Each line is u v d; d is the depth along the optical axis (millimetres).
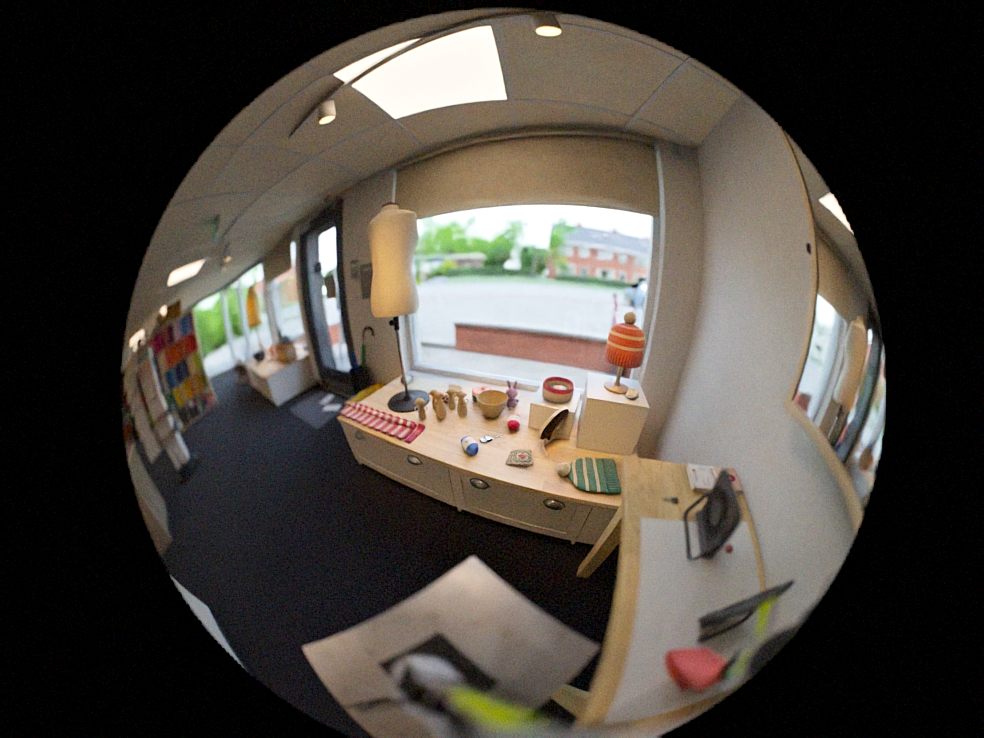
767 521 272
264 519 889
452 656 199
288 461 1434
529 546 1092
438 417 1394
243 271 2336
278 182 647
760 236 340
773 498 284
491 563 1000
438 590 326
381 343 1912
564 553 1041
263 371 2053
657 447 1380
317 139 456
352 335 2018
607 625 634
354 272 1653
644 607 254
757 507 339
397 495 1355
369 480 1435
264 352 2483
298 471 1369
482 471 1027
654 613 235
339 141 582
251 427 1716
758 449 418
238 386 2622
